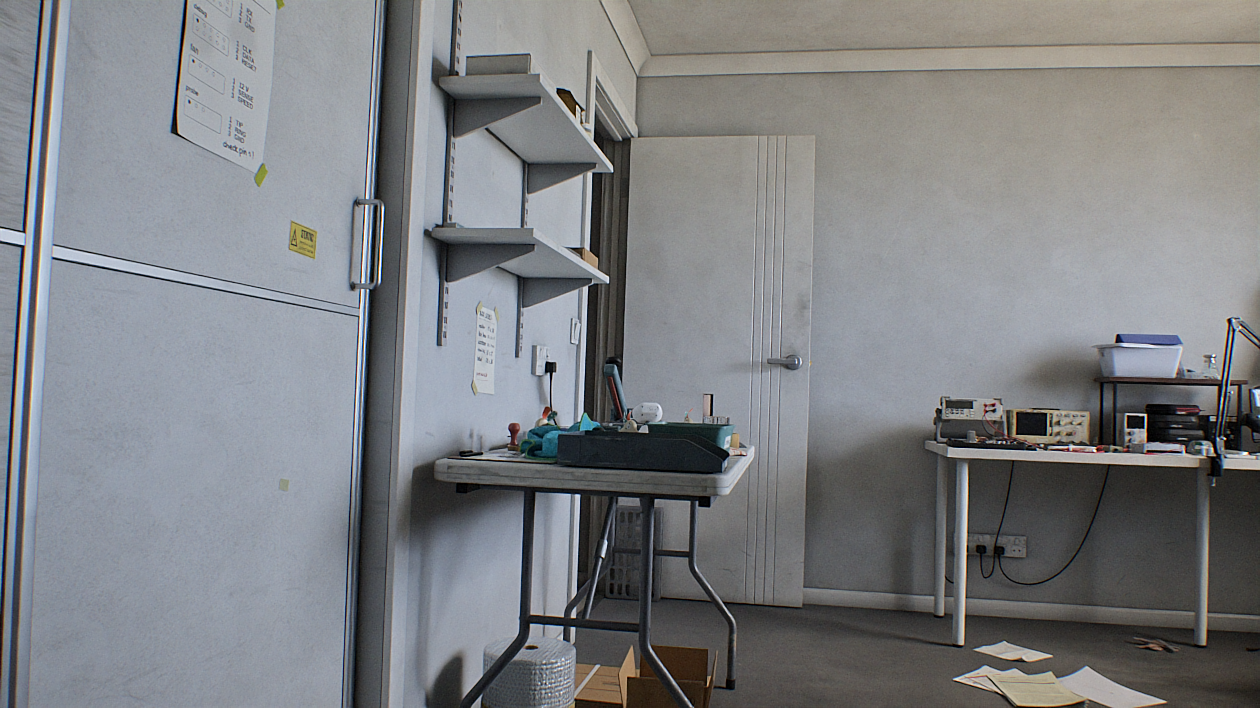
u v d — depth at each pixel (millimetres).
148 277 1159
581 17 3143
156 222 1170
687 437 2023
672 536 3960
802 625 3571
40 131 931
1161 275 3777
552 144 2326
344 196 1662
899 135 3998
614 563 4042
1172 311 3762
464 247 1964
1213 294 3737
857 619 3696
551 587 2954
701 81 4167
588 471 1796
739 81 4136
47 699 1008
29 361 923
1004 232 3899
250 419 1390
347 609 1708
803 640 3347
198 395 1265
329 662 1649
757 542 3894
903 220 3977
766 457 3905
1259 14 3425
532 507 1948
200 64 1242
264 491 1432
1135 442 3492
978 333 3898
